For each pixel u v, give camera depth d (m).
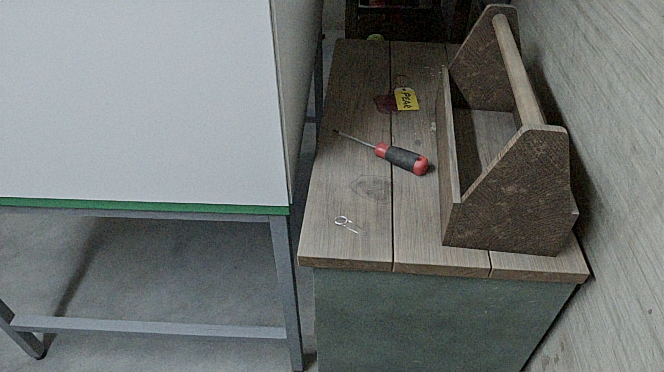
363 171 0.797
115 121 0.706
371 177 0.786
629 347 0.576
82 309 1.506
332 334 0.840
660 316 0.520
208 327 1.229
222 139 0.724
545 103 0.902
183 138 0.725
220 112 0.687
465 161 0.805
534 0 0.986
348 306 0.768
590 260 0.692
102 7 0.578
